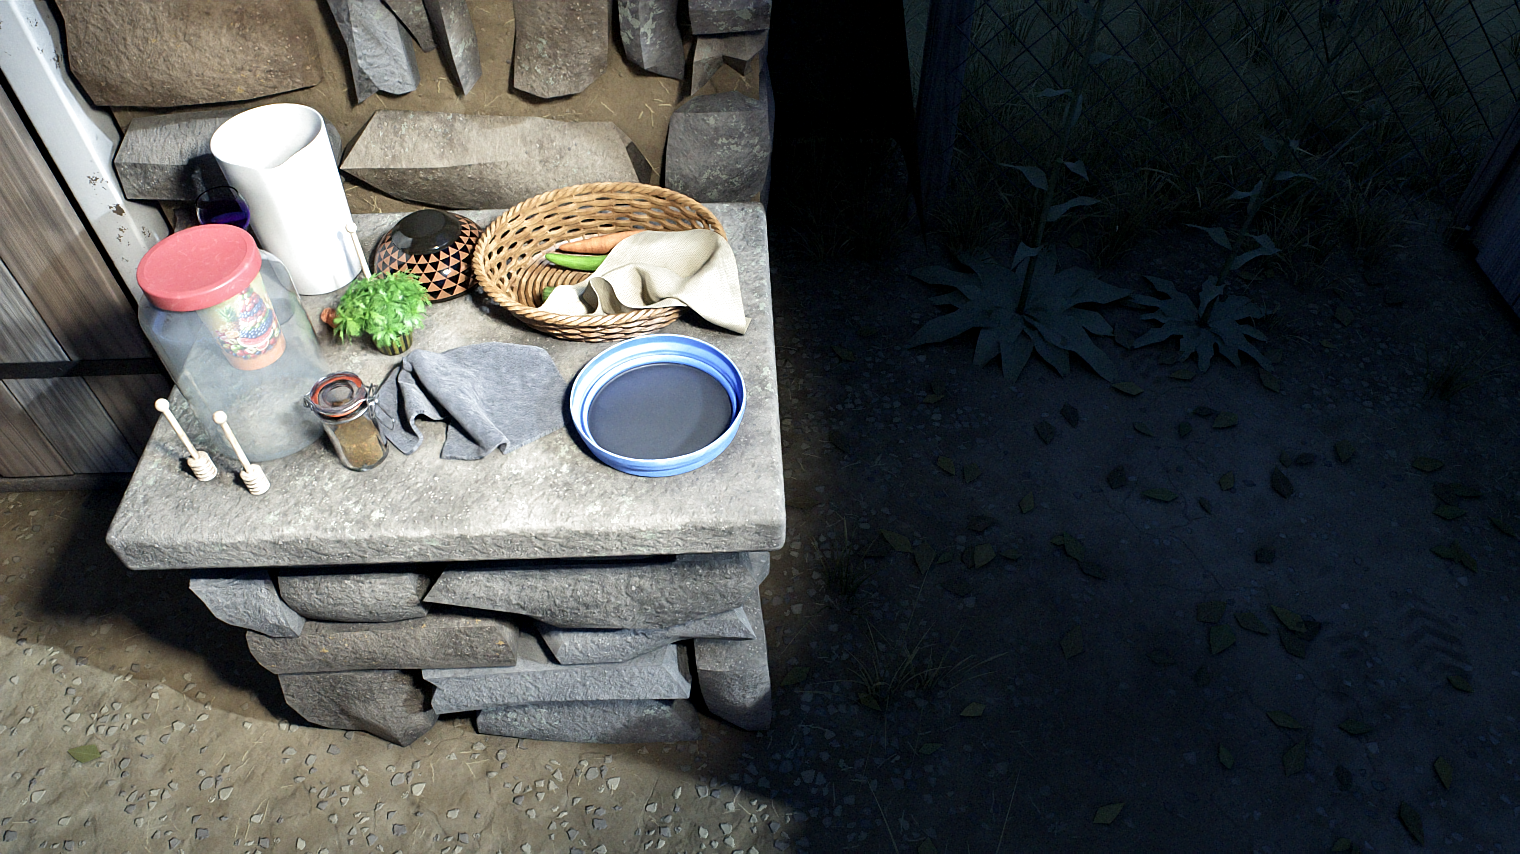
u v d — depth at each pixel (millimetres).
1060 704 1468
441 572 1189
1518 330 1983
